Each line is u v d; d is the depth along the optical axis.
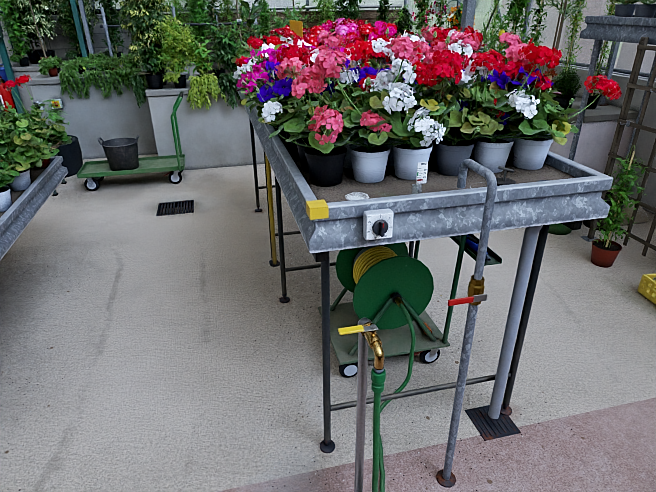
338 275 2.283
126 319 2.584
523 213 1.358
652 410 1.969
